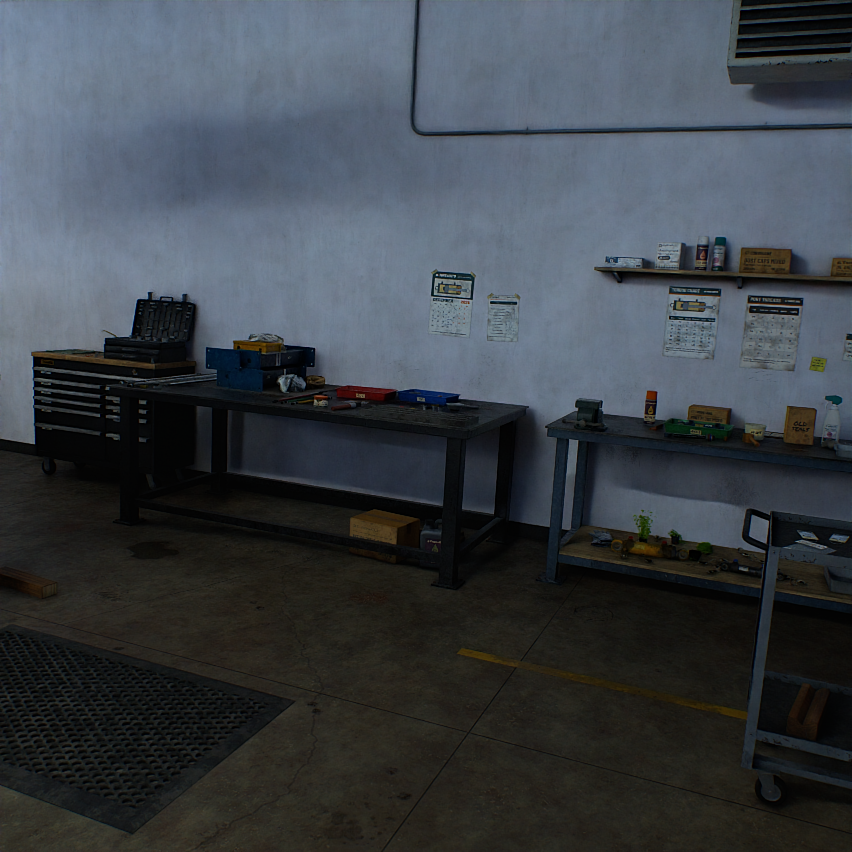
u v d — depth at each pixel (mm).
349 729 3065
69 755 2783
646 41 4920
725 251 4903
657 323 5103
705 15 4782
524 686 3478
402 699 3310
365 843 2442
